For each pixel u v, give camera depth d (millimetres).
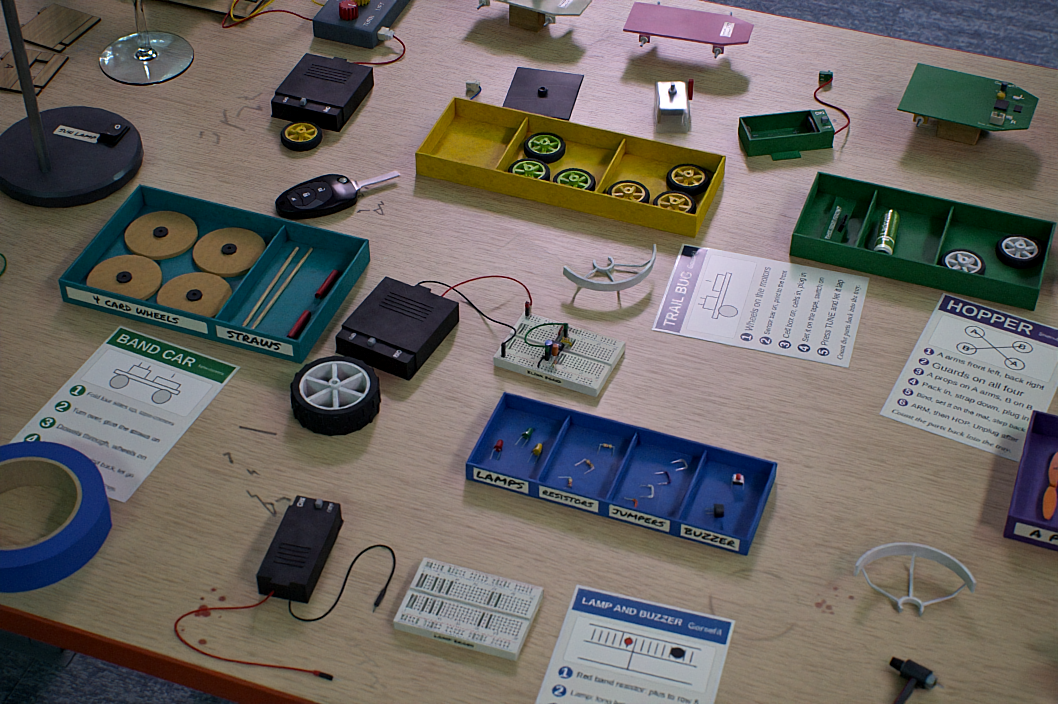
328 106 1542
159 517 1227
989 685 1128
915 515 1229
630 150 1514
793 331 1362
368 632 1156
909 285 1401
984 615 1167
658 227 1449
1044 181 1496
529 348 1337
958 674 1134
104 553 1204
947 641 1152
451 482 1251
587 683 1127
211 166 1509
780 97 1582
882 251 1411
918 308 1382
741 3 2903
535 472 1254
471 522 1224
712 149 1528
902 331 1363
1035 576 1191
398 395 1313
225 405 1305
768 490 1231
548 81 1595
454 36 1651
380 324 1340
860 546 1209
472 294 1393
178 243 1426
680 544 1210
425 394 1313
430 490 1245
